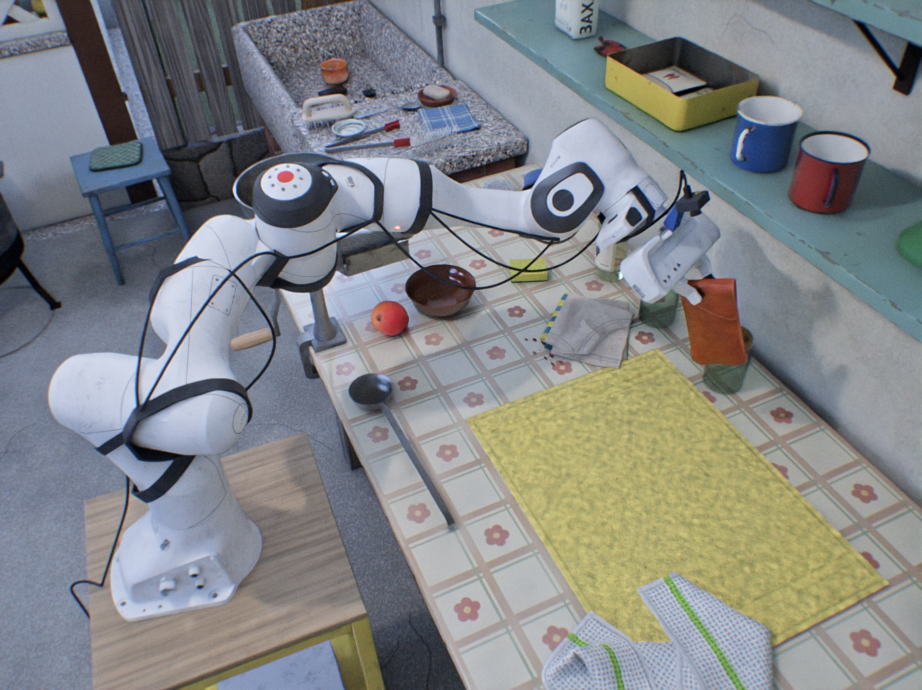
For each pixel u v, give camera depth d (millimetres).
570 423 1406
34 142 3229
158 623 1122
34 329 2921
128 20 2951
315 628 1104
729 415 1408
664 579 1160
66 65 3107
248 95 3310
